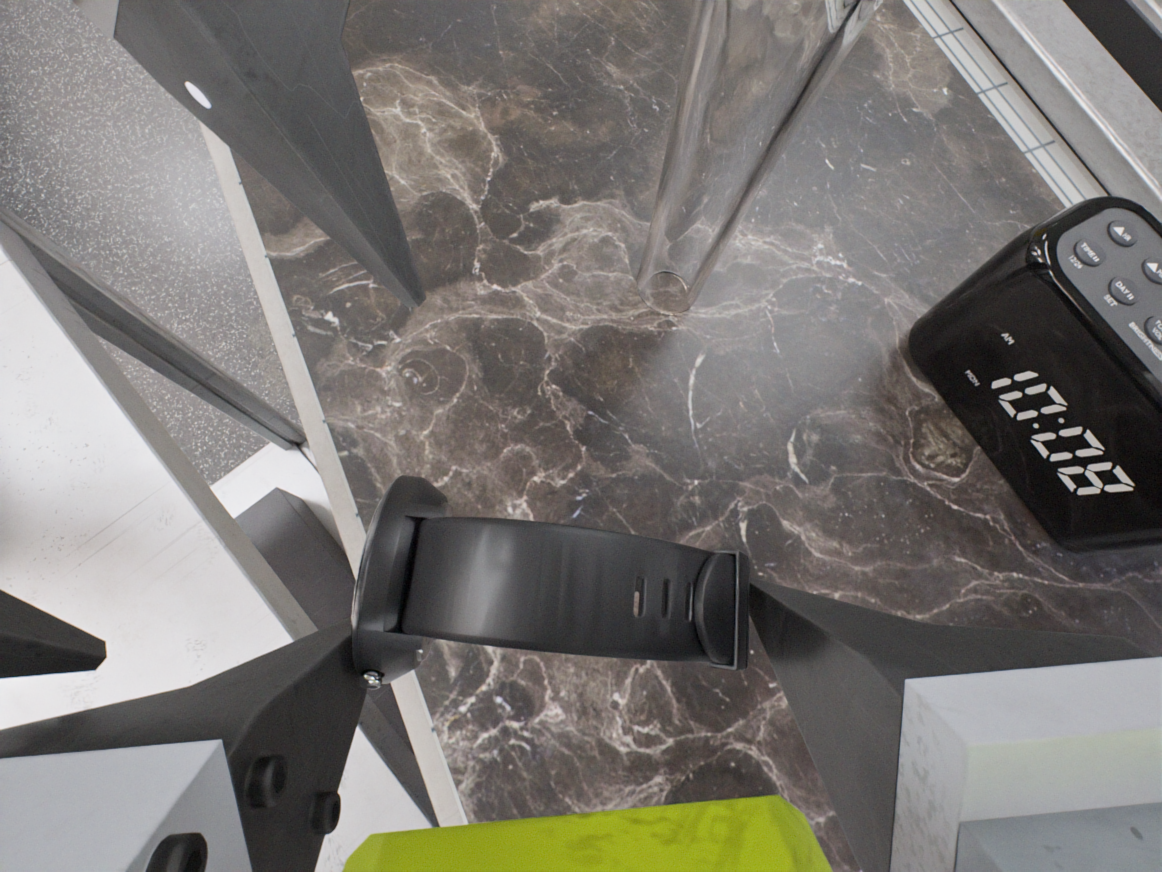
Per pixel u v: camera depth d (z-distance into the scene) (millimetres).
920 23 383
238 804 72
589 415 289
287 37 83
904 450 294
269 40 82
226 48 78
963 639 86
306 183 98
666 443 287
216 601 348
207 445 1175
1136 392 224
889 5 386
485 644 90
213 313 1260
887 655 82
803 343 308
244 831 73
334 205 98
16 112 1378
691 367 300
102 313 587
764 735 251
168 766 66
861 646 86
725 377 300
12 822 59
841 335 311
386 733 365
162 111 1405
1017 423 270
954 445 296
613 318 306
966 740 63
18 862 55
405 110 337
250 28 80
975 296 264
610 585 94
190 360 708
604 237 320
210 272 1288
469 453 279
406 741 820
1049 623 273
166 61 90
